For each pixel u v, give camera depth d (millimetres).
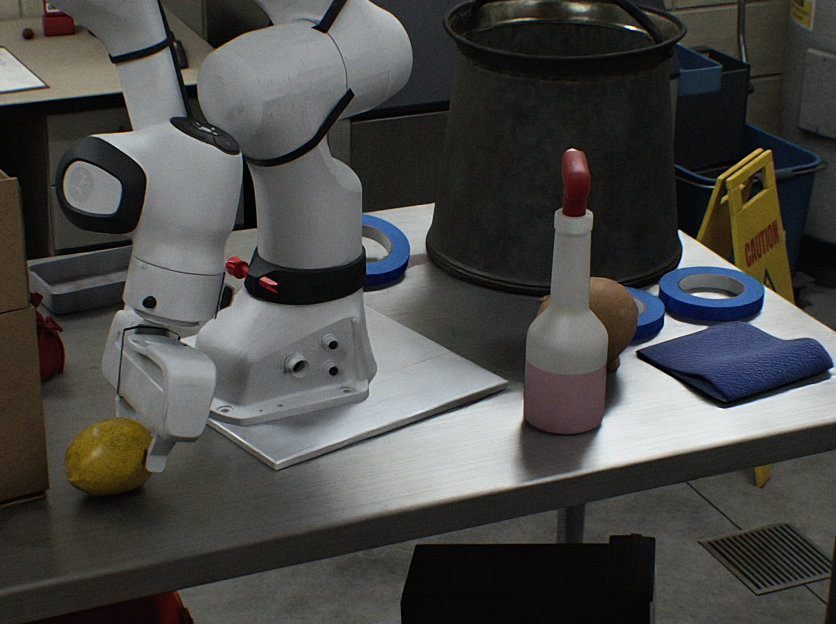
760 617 3194
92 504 1739
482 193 2204
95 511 1727
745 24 4682
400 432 1880
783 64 4779
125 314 1786
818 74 4378
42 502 1741
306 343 1893
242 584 3271
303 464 1816
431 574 2245
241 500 1749
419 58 3482
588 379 1854
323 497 1756
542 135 2148
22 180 3733
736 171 3529
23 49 3694
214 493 1761
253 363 1870
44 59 3631
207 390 1670
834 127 4384
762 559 3361
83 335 2087
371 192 3526
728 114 4409
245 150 1814
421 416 1904
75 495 1754
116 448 1717
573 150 1848
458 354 2053
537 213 2177
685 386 1986
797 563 3350
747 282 2206
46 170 3486
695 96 4339
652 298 2158
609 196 2176
